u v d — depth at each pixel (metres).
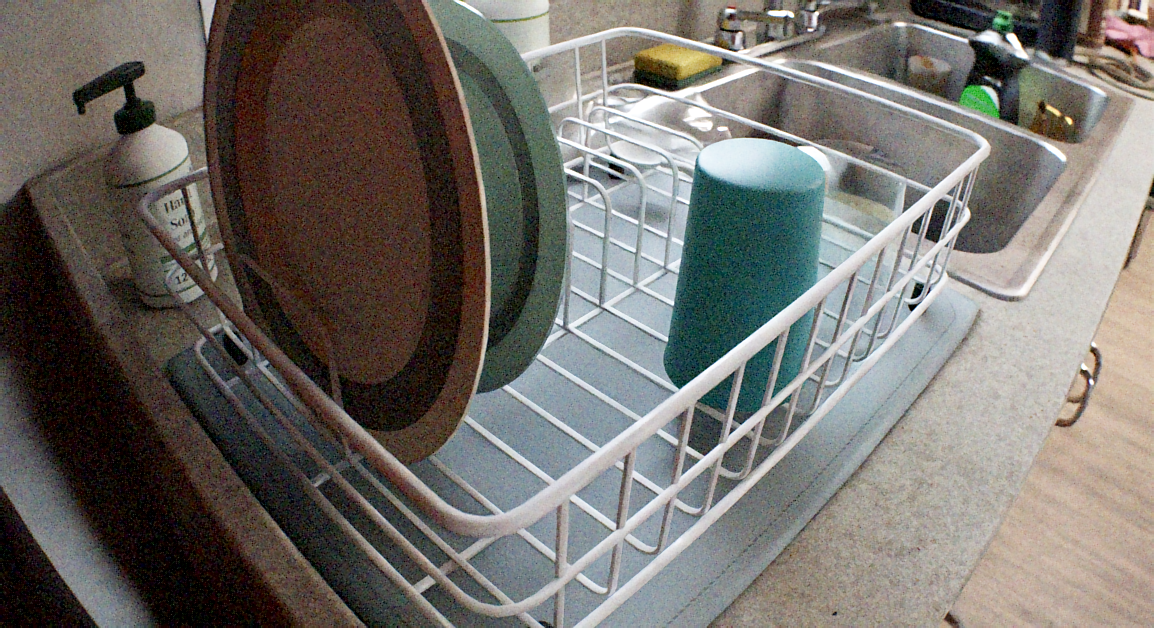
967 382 0.457
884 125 0.935
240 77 0.364
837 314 0.512
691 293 0.388
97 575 0.681
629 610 0.333
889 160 0.949
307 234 0.377
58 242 0.412
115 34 0.510
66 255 0.398
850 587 0.341
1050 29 1.064
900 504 0.381
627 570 0.351
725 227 0.357
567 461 0.408
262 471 0.397
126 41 0.520
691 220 0.377
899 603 0.331
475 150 0.240
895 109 0.493
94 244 0.552
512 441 0.420
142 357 0.321
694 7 0.985
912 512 0.376
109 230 0.559
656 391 0.452
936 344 0.484
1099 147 0.792
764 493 0.388
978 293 0.538
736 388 0.294
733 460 0.407
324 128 0.336
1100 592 1.284
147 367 0.315
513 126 0.329
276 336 0.408
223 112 0.384
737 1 1.047
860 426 0.425
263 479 0.392
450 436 0.300
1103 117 0.889
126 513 0.689
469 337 0.274
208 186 0.616
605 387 0.455
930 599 0.331
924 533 0.364
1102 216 0.649
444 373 0.294
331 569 0.347
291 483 0.391
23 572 0.464
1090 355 1.916
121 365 0.316
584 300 0.526
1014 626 1.254
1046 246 0.589
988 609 1.295
